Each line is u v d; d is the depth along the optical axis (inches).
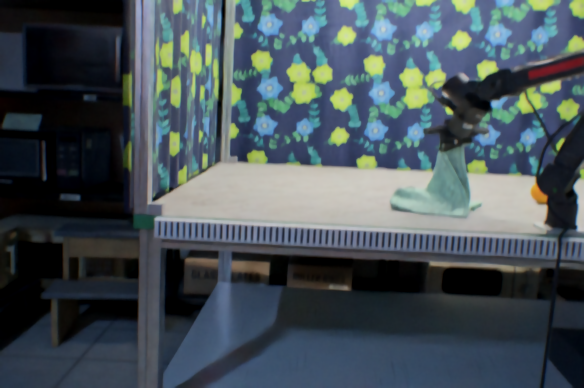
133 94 56.88
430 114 99.87
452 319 90.03
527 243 53.32
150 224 55.44
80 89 106.14
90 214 126.05
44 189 112.98
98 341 99.08
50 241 110.73
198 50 83.03
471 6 96.77
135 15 55.86
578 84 98.50
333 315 89.49
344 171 96.19
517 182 91.89
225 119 99.42
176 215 55.66
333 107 99.75
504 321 90.16
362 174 93.29
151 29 52.87
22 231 110.38
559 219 54.57
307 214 58.96
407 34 97.81
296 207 62.49
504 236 53.45
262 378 68.44
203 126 88.85
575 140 53.87
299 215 58.27
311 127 100.78
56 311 95.10
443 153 64.96
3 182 109.67
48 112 125.94
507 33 97.71
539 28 97.26
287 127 101.16
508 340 82.86
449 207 63.51
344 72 99.06
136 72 53.28
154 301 57.04
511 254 53.53
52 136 108.12
